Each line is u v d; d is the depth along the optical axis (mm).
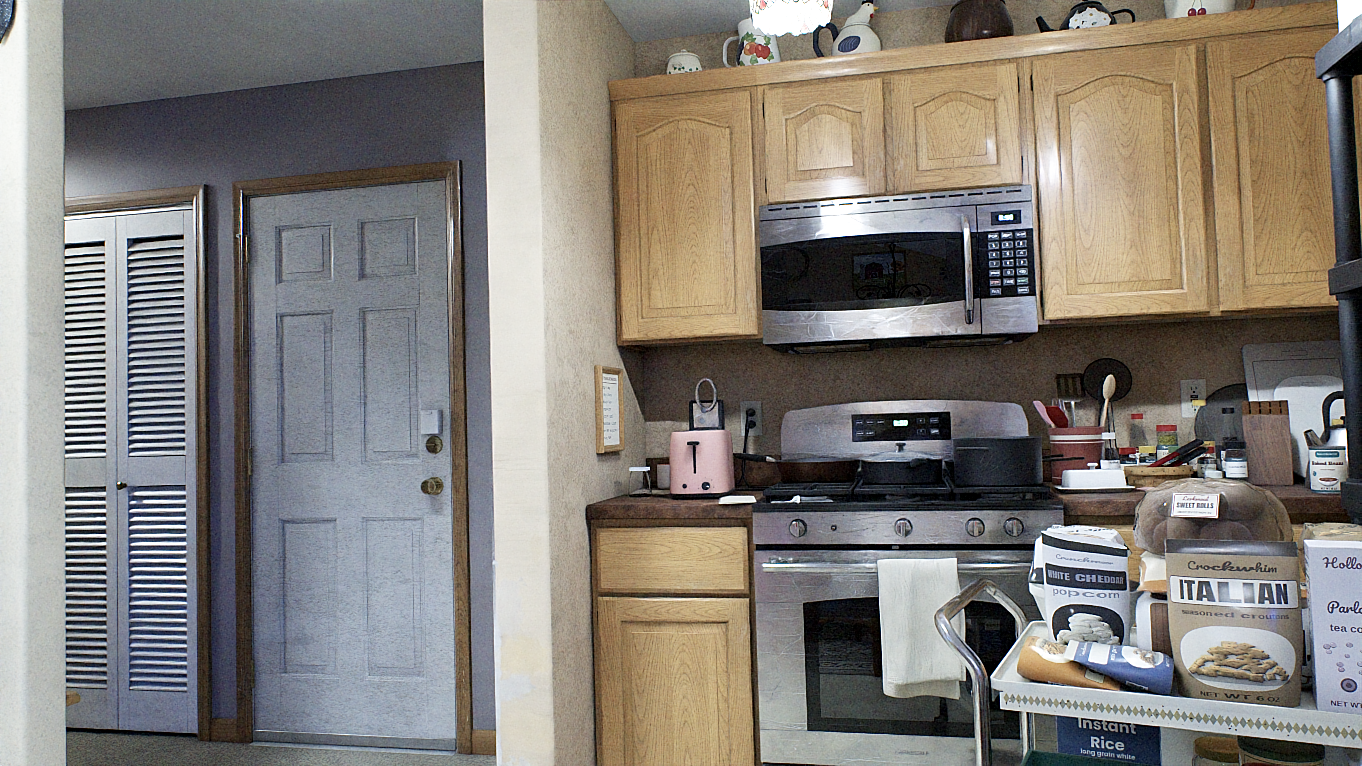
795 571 2346
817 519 2408
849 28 2891
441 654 3338
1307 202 2497
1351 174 1792
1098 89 2622
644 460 3179
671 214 2873
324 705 3430
